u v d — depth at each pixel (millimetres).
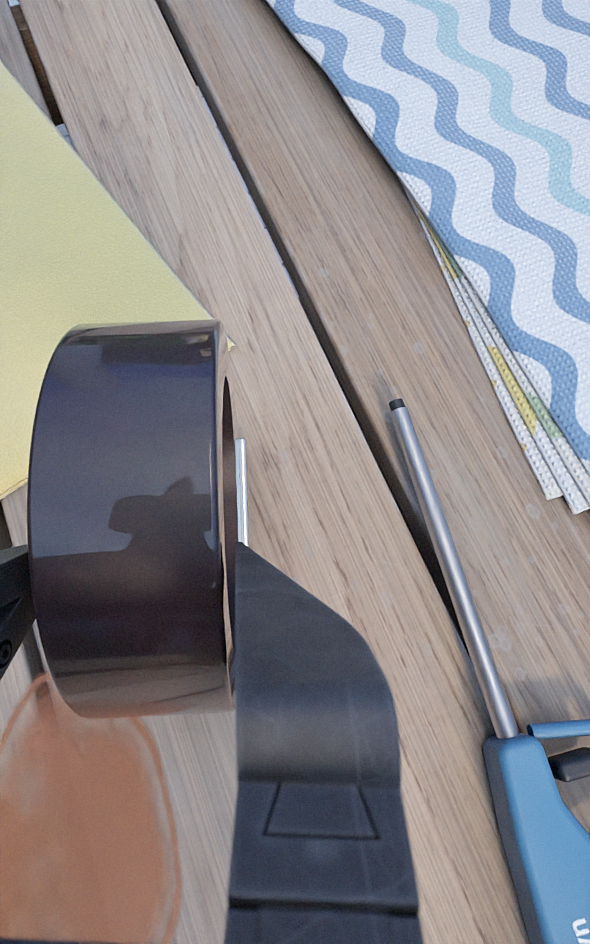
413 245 309
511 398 278
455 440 275
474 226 295
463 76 334
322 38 335
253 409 279
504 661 244
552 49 344
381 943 53
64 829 223
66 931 213
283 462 270
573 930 196
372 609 250
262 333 292
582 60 341
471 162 308
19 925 213
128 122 334
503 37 345
